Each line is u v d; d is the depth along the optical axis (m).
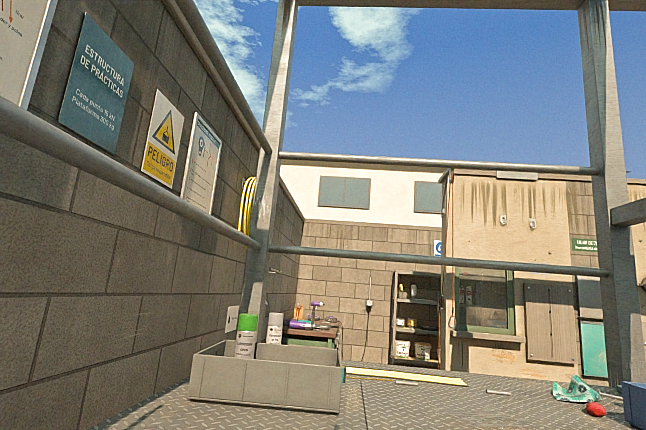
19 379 0.796
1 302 0.743
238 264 2.305
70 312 0.930
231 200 2.096
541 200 3.611
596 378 3.228
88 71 0.931
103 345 1.065
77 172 0.923
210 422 0.821
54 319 0.881
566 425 0.986
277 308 3.687
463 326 3.433
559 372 3.259
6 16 0.708
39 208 0.819
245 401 0.938
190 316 1.646
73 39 0.884
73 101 0.888
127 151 1.119
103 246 1.038
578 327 3.330
